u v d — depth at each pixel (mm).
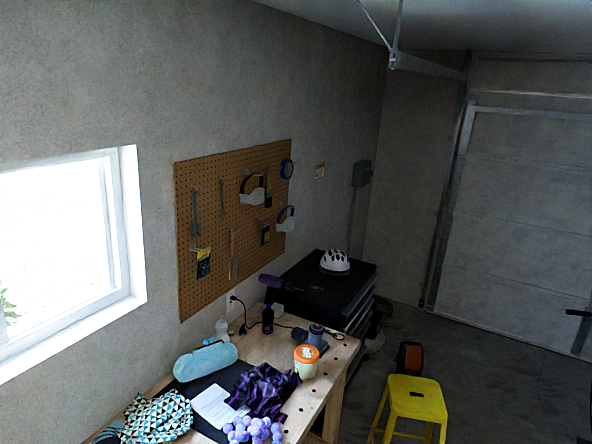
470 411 2779
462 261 3683
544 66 3006
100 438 1392
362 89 3095
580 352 3366
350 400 2808
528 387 3040
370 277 2606
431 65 1796
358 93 3037
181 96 1442
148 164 1375
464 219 3573
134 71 1245
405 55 1376
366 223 4048
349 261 2743
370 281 2553
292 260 2622
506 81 3150
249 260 2080
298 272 2542
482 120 3285
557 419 2759
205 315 1875
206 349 1702
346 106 2877
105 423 1459
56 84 1044
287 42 1993
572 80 2947
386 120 3689
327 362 1839
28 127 1006
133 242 1455
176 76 1400
